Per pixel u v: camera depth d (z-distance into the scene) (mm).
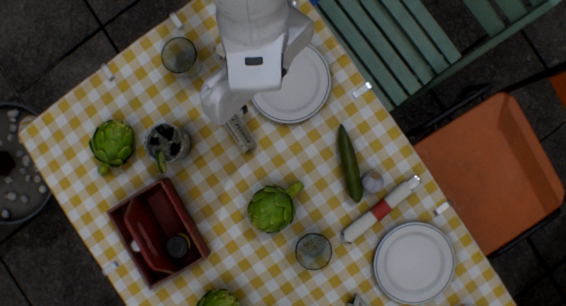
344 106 1029
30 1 1807
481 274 1016
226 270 1030
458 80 1761
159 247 950
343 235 1018
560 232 1744
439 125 1761
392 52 1319
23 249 1794
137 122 1039
